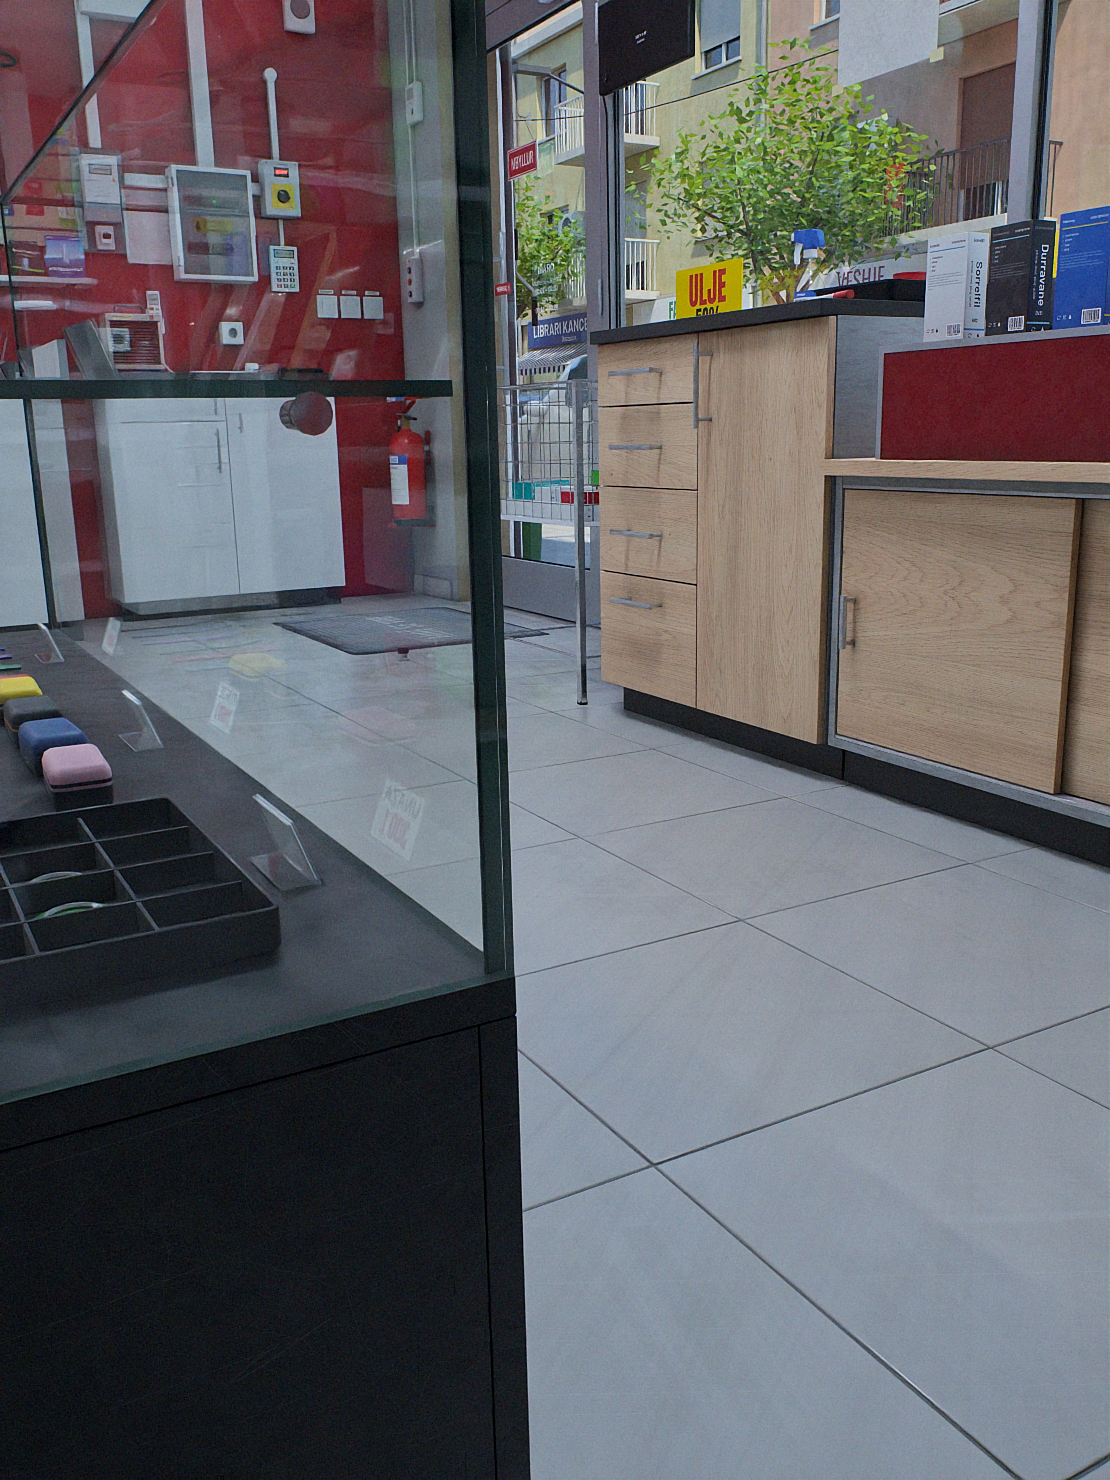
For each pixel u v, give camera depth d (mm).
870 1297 1023
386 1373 540
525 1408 582
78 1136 454
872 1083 1355
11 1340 456
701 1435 887
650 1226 1121
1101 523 1899
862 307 2307
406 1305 538
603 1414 908
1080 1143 1235
